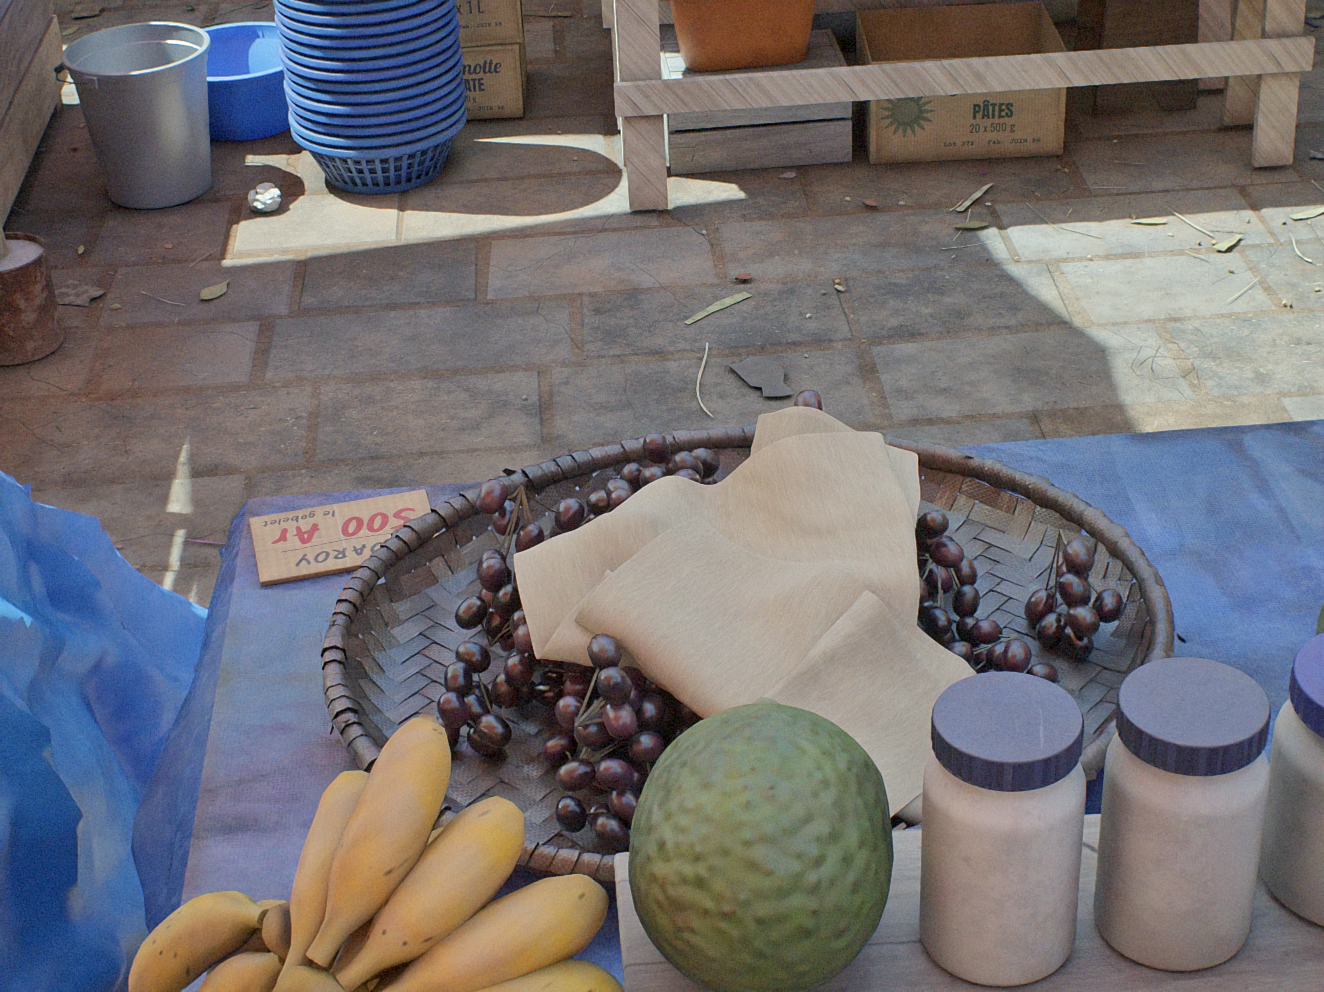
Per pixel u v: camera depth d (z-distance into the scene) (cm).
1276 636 132.8
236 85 425.6
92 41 410.7
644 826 95.4
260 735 129.1
